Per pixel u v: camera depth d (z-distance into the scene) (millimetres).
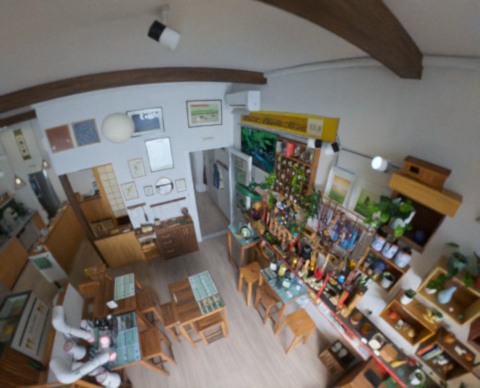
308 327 1899
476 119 560
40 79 925
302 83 1704
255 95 2410
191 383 1756
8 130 2740
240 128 3231
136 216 3274
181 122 2971
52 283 2771
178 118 2913
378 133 1173
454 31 358
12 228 2940
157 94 2555
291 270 2367
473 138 602
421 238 923
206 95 2950
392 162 1131
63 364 731
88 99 2053
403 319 1135
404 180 940
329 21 427
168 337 2316
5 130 2688
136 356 1317
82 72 1134
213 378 1839
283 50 1177
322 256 2075
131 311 1787
